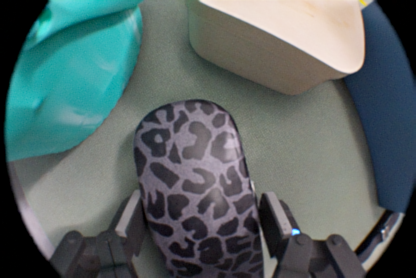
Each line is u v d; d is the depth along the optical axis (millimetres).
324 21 70
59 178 110
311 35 68
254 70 110
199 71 124
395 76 76
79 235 59
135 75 121
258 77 117
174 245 85
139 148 93
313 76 88
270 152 125
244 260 88
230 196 90
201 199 87
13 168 132
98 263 58
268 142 126
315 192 127
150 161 91
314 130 130
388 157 109
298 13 68
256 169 124
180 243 85
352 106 135
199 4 67
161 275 113
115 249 58
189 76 124
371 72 98
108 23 62
